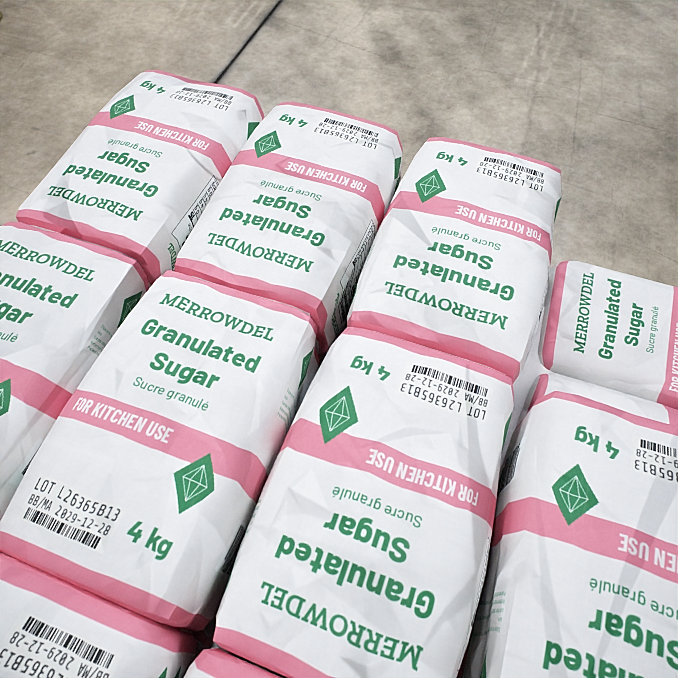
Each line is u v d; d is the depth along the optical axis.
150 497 0.354
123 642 0.318
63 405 0.416
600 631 0.314
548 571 0.333
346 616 0.319
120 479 0.360
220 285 0.453
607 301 0.573
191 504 0.353
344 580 0.328
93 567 0.335
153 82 0.587
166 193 0.499
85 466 0.365
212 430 0.378
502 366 0.416
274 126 0.545
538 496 0.359
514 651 0.315
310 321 0.442
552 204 0.502
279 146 0.527
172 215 0.495
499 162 0.519
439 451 0.371
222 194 0.500
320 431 0.378
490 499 0.365
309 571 0.331
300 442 0.377
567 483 0.359
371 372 0.402
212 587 0.362
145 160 0.517
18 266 0.453
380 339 0.421
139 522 0.347
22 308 0.431
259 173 0.509
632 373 0.528
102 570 0.335
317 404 0.392
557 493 0.356
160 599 0.330
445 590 0.326
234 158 0.558
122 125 0.544
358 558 0.334
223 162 0.544
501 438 0.396
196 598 0.345
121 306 0.462
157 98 0.568
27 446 0.394
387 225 0.483
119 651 0.315
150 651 0.320
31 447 0.396
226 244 0.470
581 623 0.317
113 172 0.510
